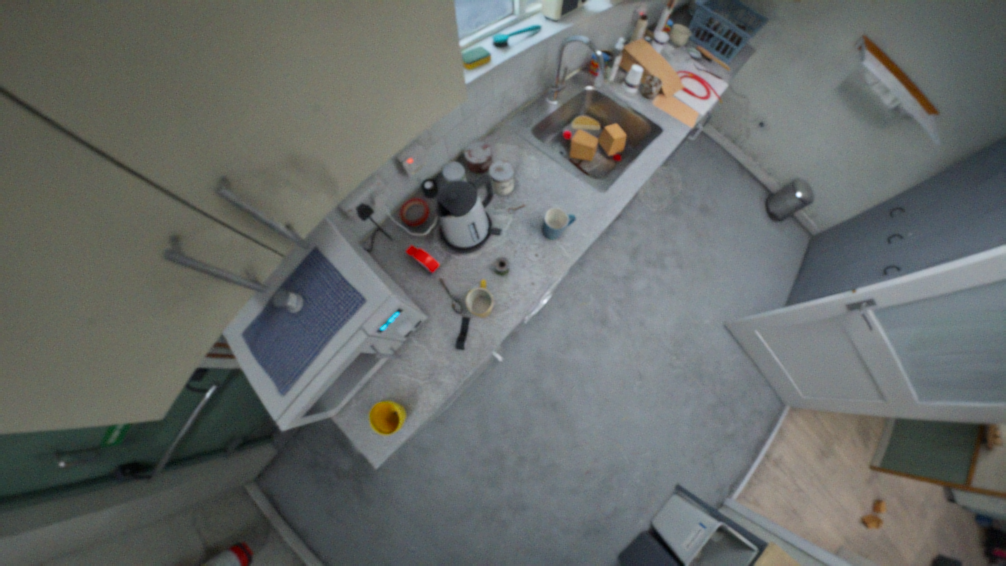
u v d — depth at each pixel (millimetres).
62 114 79
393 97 358
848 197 1562
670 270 1939
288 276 679
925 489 1338
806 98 1382
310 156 323
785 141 1737
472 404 1715
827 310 1038
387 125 389
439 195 797
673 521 1356
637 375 1762
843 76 1081
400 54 311
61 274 125
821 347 1179
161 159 171
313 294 665
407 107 392
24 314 98
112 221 155
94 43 74
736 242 2007
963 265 416
